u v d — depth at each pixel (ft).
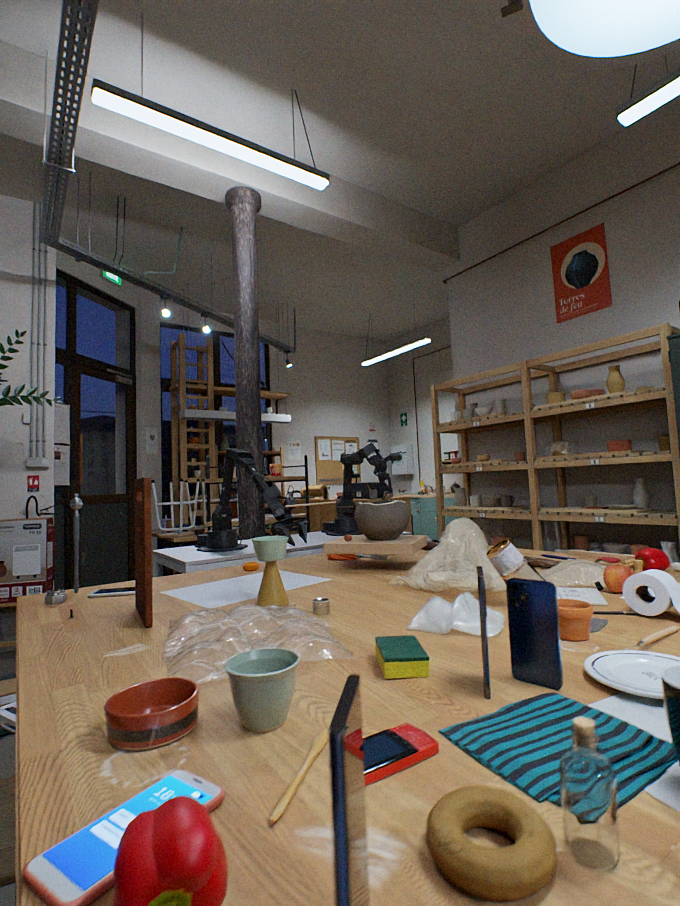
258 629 3.183
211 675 2.381
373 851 1.215
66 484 13.628
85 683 2.381
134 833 1.032
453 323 14.085
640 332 8.667
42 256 11.877
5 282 11.369
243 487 9.638
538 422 11.650
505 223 12.598
